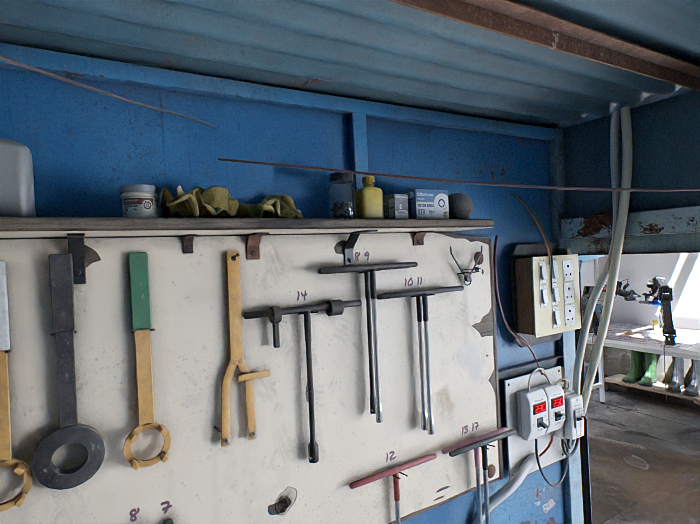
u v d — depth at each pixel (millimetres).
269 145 863
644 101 1132
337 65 826
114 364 691
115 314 692
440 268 1043
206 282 764
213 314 769
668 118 1090
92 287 677
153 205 648
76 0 566
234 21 653
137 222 603
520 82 974
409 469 987
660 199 1112
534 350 1271
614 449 3659
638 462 3433
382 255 957
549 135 1286
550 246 1272
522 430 1162
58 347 640
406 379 986
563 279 1204
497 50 767
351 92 947
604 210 1228
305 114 904
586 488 1372
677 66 880
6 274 624
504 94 996
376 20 648
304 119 903
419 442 1003
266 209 746
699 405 4462
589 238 1310
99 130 715
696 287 3991
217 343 772
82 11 588
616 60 789
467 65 827
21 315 632
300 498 850
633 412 4433
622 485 3118
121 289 697
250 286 804
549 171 1317
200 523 755
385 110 984
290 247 846
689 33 770
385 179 1007
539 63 839
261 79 846
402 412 979
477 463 1067
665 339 3441
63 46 684
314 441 843
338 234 901
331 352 889
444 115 1075
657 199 1117
